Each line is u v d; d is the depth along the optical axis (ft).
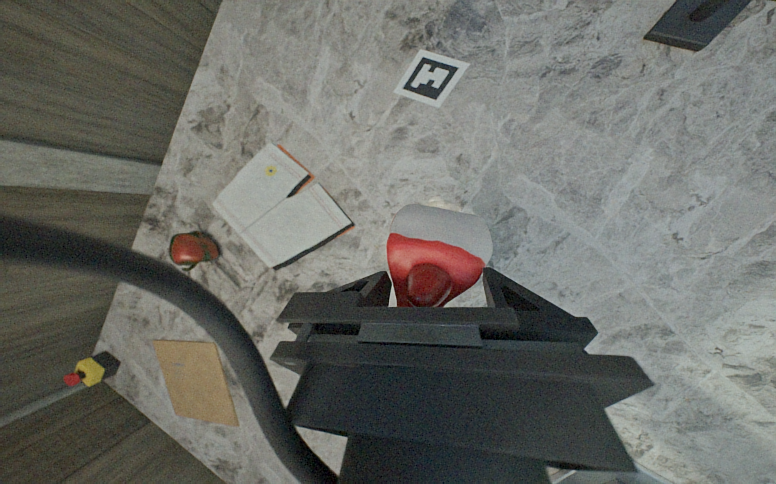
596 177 0.987
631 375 0.182
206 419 1.928
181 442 2.097
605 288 1.034
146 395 2.145
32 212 1.479
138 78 1.480
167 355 1.952
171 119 1.750
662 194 0.935
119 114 1.513
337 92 1.245
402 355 0.231
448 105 1.105
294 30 1.262
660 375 1.024
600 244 1.017
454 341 0.241
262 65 1.345
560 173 1.020
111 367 2.123
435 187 1.175
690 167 0.901
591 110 0.960
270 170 1.398
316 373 0.242
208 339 1.804
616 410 1.091
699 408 1.002
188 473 2.229
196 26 1.539
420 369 0.223
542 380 0.199
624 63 0.911
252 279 1.594
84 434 2.229
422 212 0.541
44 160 1.318
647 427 1.066
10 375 1.982
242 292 1.637
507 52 1.011
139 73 1.470
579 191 1.010
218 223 1.608
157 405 2.119
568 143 0.997
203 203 1.620
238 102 1.425
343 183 1.309
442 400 0.200
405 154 1.193
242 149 1.466
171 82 1.619
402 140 1.187
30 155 1.268
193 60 1.636
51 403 2.345
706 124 0.872
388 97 1.176
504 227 1.113
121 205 1.841
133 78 1.462
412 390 0.211
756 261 0.887
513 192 1.081
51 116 1.308
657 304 0.991
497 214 1.113
